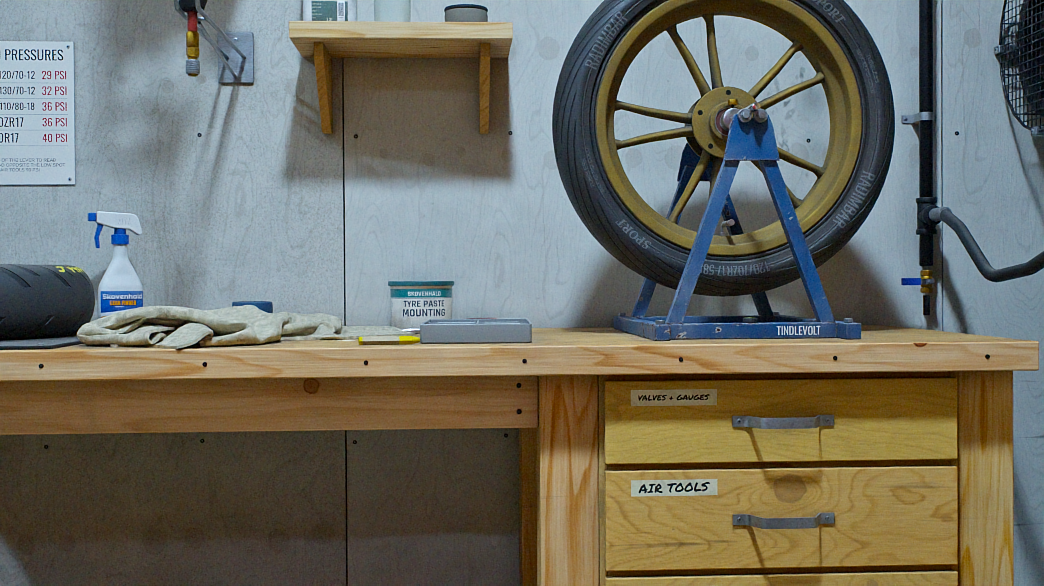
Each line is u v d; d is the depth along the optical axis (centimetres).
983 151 247.1
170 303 238.3
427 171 240.8
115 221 228.0
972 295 247.3
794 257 192.8
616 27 203.1
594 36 203.0
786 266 205.0
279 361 173.2
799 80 244.8
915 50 246.0
